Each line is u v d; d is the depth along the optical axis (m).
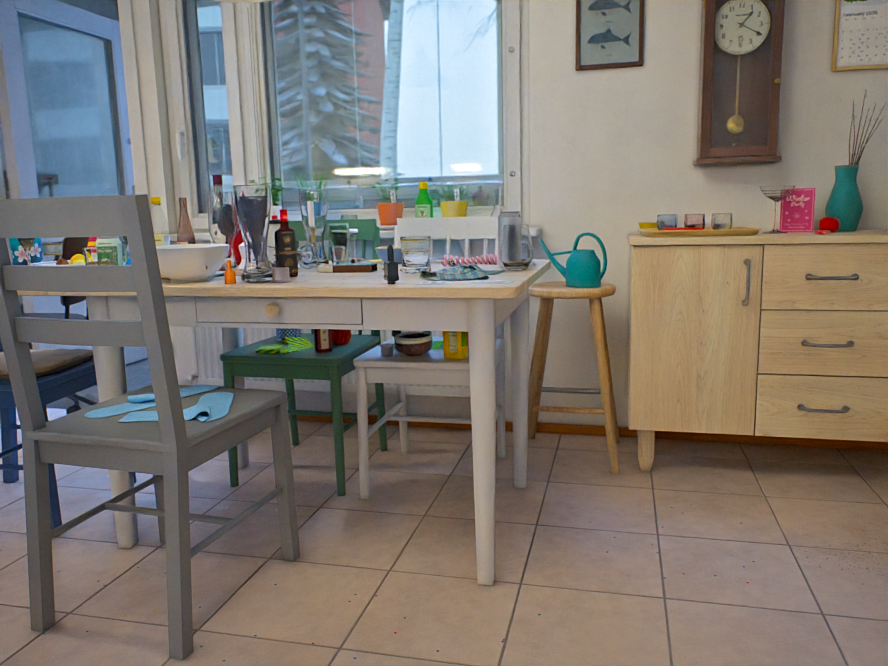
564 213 2.757
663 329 2.332
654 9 2.563
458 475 2.479
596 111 2.667
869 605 1.626
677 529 2.027
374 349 2.375
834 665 1.420
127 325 1.413
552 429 2.899
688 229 2.367
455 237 2.557
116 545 2.013
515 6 2.716
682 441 2.774
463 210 2.765
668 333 2.330
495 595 1.706
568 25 2.640
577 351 2.834
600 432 2.855
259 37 2.992
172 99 3.132
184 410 1.677
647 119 2.630
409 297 1.599
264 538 2.034
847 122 2.479
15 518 2.213
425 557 1.901
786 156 2.541
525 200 2.845
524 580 1.771
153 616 1.653
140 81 3.086
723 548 1.910
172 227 3.201
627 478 2.413
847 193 2.396
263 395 1.812
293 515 1.888
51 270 1.419
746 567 1.807
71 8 3.933
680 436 2.783
